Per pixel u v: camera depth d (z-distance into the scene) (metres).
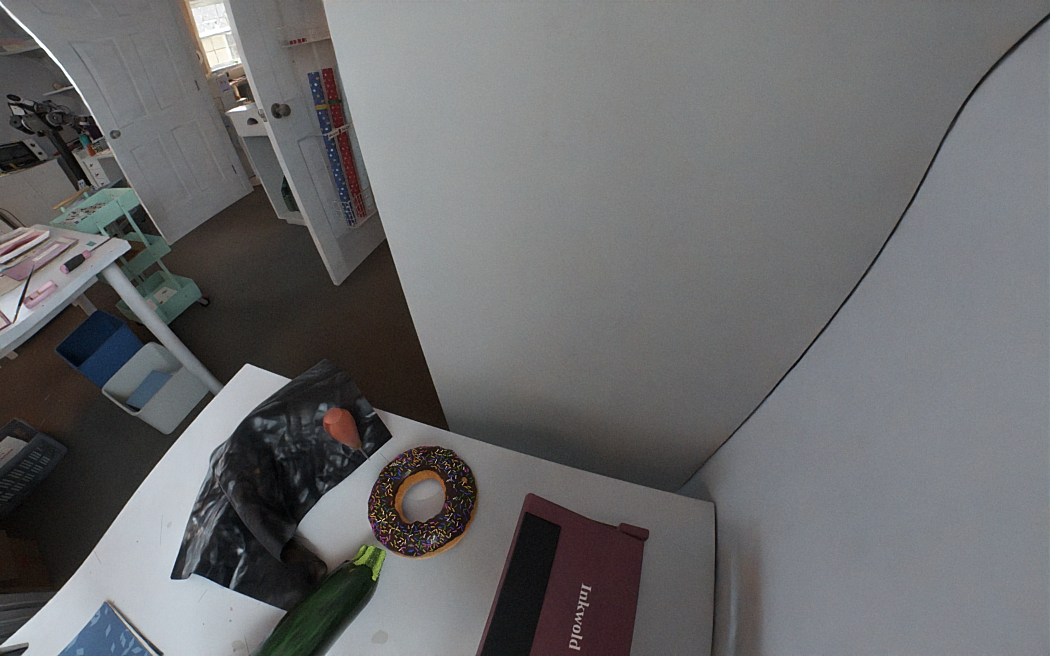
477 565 0.289
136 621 0.228
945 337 0.115
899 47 0.100
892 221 0.152
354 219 1.827
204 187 2.548
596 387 0.334
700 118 0.157
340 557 0.291
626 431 0.374
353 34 0.172
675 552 0.291
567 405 0.372
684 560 0.286
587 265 0.240
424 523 0.288
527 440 0.463
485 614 0.262
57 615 0.222
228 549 0.271
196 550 0.271
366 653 0.239
